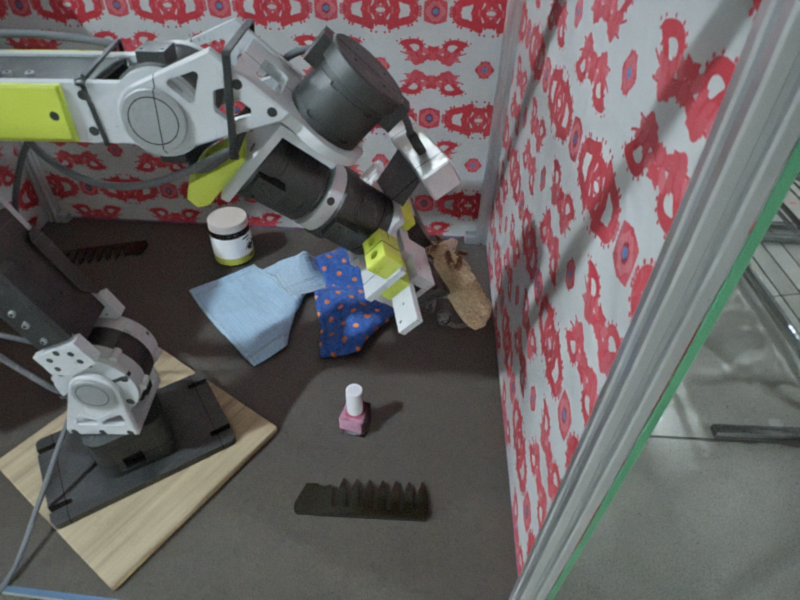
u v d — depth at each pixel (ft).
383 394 2.357
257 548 1.836
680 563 4.692
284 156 1.221
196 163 1.175
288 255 3.120
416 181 1.408
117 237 3.238
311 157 1.276
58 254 1.589
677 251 0.681
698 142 0.764
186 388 2.275
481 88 2.671
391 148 2.923
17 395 2.314
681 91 0.824
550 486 1.450
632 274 0.982
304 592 1.729
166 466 1.991
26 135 1.121
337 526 1.901
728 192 0.598
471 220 3.188
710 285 0.687
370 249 1.335
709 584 4.552
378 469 2.077
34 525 1.874
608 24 1.187
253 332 2.597
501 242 2.615
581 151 1.351
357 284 2.866
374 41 2.561
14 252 1.457
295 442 2.164
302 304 2.798
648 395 0.838
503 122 2.713
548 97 1.759
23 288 1.441
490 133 2.801
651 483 5.295
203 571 1.772
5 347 2.531
